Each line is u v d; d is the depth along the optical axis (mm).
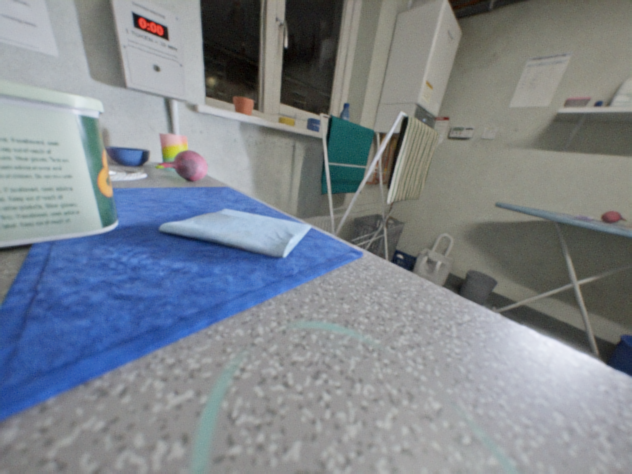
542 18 1313
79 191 174
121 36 533
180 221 239
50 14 492
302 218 1340
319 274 185
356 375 105
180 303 129
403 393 100
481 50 1543
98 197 186
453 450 82
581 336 1422
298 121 1241
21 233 160
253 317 132
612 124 1198
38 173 155
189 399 86
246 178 982
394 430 85
